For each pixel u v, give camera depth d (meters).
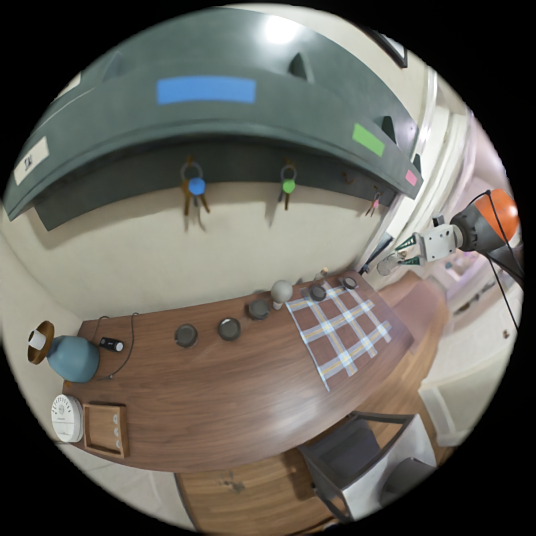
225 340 0.267
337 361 0.258
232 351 0.277
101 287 0.230
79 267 0.169
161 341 0.267
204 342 0.285
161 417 0.146
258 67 0.050
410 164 0.159
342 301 0.398
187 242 0.251
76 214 0.107
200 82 0.052
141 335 0.266
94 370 0.154
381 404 0.552
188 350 0.264
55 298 0.163
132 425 0.113
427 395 0.414
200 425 0.153
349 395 0.197
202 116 0.078
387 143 0.125
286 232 0.313
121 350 0.215
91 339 0.205
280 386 0.224
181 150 0.131
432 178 0.397
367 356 0.259
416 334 0.945
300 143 0.122
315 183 0.227
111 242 0.180
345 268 0.563
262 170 0.188
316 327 0.330
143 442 0.096
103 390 0.138
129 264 0.229
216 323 0.326
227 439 0.141
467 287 0.822
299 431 0.155
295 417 0.176
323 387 0.218
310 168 0.202
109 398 0.132
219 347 0.281
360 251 0.501
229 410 0.183
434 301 1.310
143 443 0.094
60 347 0.094
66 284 0.168
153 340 0.265
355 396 0.193
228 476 0.284
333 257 0.460
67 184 0.071
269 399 0.204
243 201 0.230
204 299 0.400
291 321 0.344
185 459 0.096
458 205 0.769
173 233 0.226
